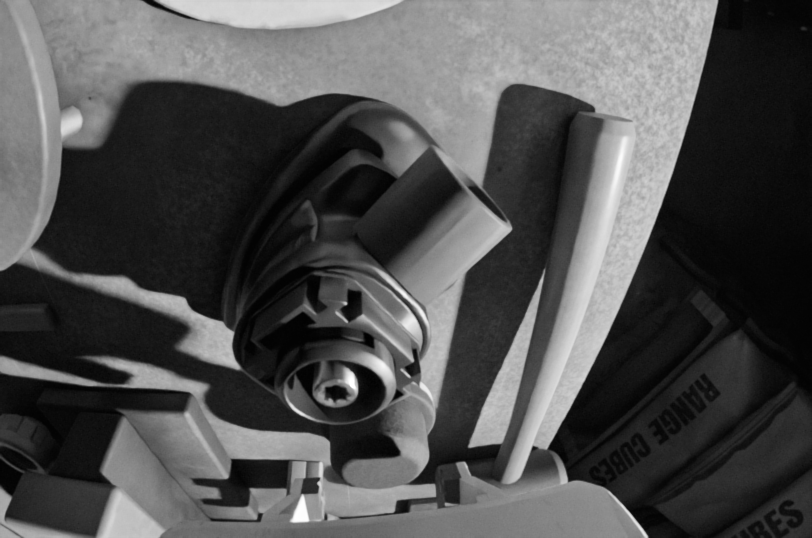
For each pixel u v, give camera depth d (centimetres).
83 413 21.8
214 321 21.5
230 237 18.8
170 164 16.3
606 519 13.1
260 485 32.4
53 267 18.1
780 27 84.0
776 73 92.7
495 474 29.1
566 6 14.5
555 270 19.5
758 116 101.0
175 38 13.4
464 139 17.5
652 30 15.2
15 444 21.8
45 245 17.3
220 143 16.2
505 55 15.6
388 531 14.2
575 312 20.4
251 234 16.8
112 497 17.0
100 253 18.2
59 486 16.6
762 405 60.8
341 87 15.7
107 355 22.1
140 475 22.5
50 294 19.0
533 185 19.2
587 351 26.8
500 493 17.2
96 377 23.1
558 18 14.8
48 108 9.5
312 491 18.3
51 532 14.4
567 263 18.9
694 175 111.3
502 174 18.7
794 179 116.5
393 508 37.4
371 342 11.6
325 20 13.6
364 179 14.1
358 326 11.4
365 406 12.6
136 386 23.9
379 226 12.4
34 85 8.8
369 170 14.1
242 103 15.4
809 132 105.5
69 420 22.7
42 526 14.4
